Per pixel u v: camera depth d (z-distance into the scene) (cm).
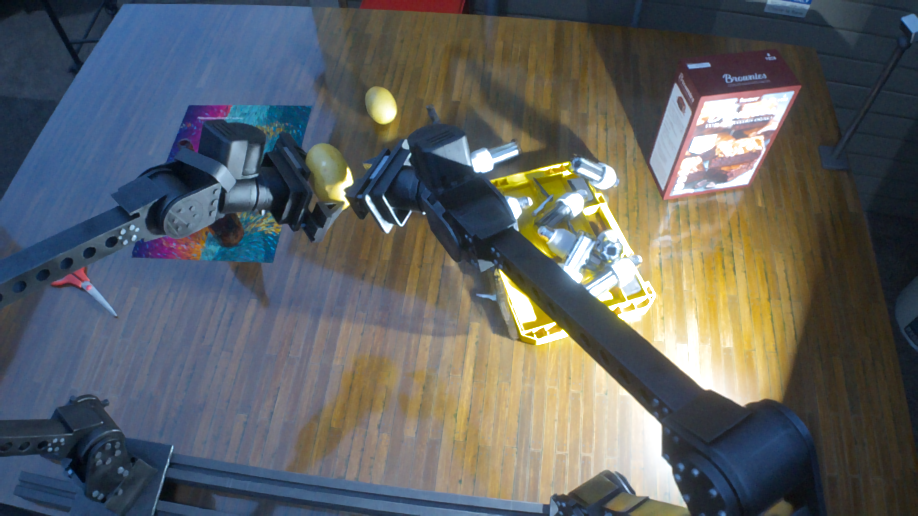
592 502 76.3
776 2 176.7
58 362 113.8
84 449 82.4
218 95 150.6
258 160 79.9
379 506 96.7
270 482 99.3
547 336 113.4
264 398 110.3
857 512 97.9
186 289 122.1
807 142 140.8
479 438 106.4
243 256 126.0
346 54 157.3
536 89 149.8
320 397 110.4
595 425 107.2
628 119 144.5
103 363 113.8
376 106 140.2
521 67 153.9
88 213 132.4
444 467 103.8
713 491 42.3
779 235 127.3
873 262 123.5
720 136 118.3
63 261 68.2
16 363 113.6
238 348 115.4
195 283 122.8
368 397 110.4
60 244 66.0
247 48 159.6
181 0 317.4
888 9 170.6
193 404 109.7
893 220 238.5
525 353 114.5
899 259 228.8
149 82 153.9
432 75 152.7
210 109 148.0
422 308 119.5
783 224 128.7
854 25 177.4
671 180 127.0
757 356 113.3
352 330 117.2
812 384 110.2
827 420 106.5
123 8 171.1
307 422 108.0
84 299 121.1
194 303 120.4
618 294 119.9
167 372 112.9
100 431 83.8
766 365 112.3
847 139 131.1
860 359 112.4
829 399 108.5
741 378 111.1
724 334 115.8
